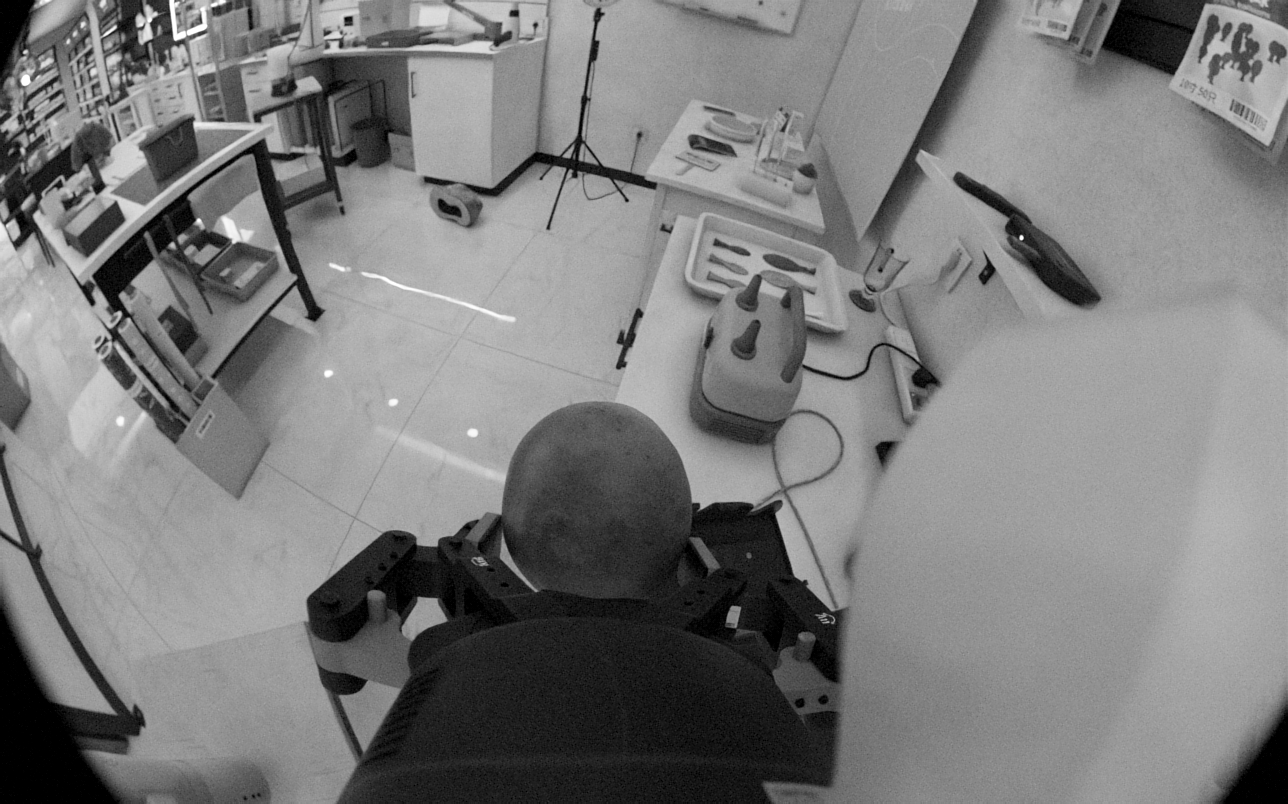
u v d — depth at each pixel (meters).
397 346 1.444
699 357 0.625
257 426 1.042
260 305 1.100
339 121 2.026
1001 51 0.582
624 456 0.154
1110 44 0.284
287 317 1.373
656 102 2.235
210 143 0.733
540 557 0.138
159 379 0.553
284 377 1.202
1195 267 0.209
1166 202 0.247
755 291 0.553
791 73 1.971
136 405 0.819
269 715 0.253
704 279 0.783
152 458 0.754
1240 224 0.141
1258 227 0.117
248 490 0.894
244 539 0.791
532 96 2.174
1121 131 0.310
